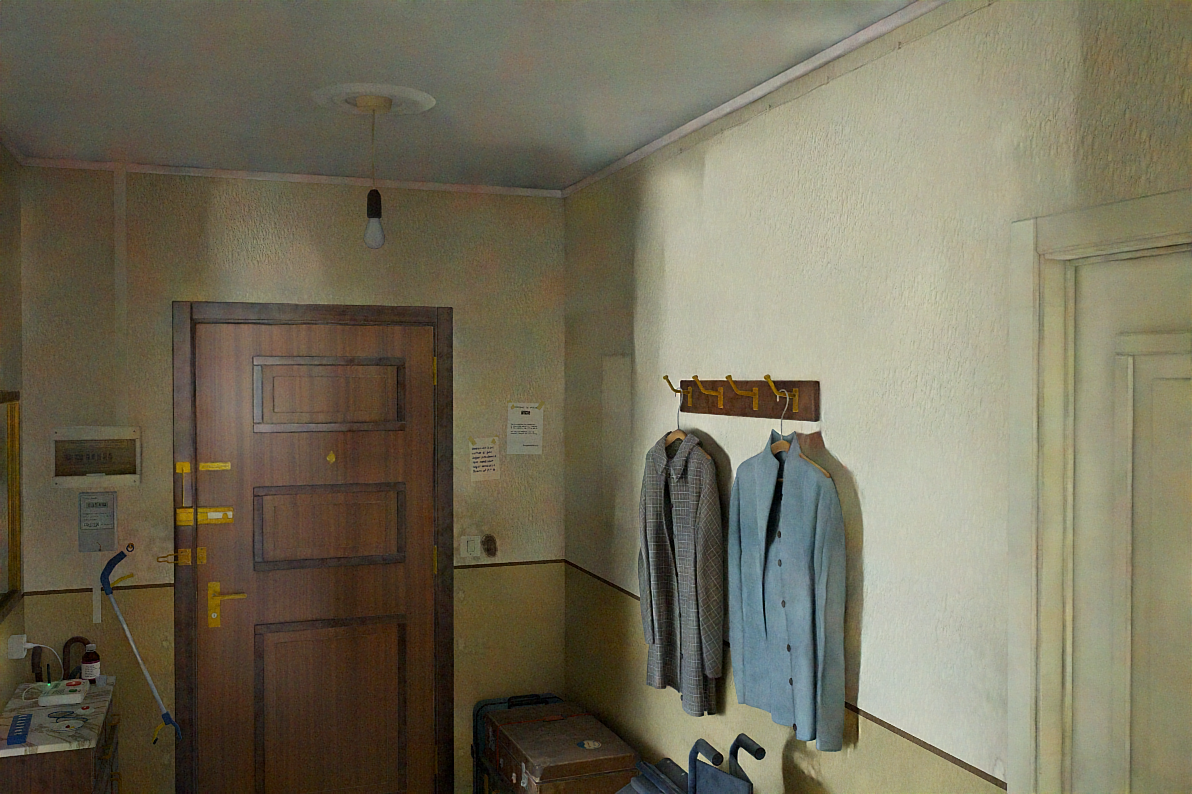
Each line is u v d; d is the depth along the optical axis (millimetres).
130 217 3868
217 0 2196
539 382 4405
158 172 3881
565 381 4428
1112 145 1744
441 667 4269
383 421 4189
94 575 3829
